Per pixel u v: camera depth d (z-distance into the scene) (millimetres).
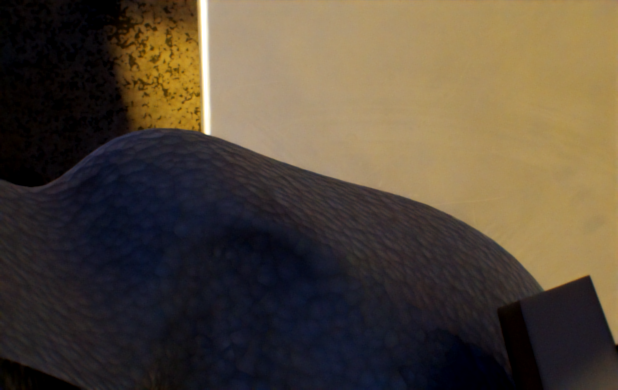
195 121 1216
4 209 100
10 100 1197
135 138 106
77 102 1201
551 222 272
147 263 99
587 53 256
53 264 99
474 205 270
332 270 101
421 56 255
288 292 101
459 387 103
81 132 1215
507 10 251
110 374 91
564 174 268
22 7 1158
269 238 100
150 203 101
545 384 92
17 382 86
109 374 91
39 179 1234
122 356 94
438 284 108
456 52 255
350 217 108
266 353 100
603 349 93
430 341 103
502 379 107
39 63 1182
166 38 1179
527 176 267
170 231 99
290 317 101
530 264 277
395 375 101
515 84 258
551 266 277
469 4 250
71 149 1222
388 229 110
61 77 1190
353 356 101
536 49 255
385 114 260
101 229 101
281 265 101
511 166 266
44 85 1192
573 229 273
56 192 105
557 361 94
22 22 1164
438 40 253
